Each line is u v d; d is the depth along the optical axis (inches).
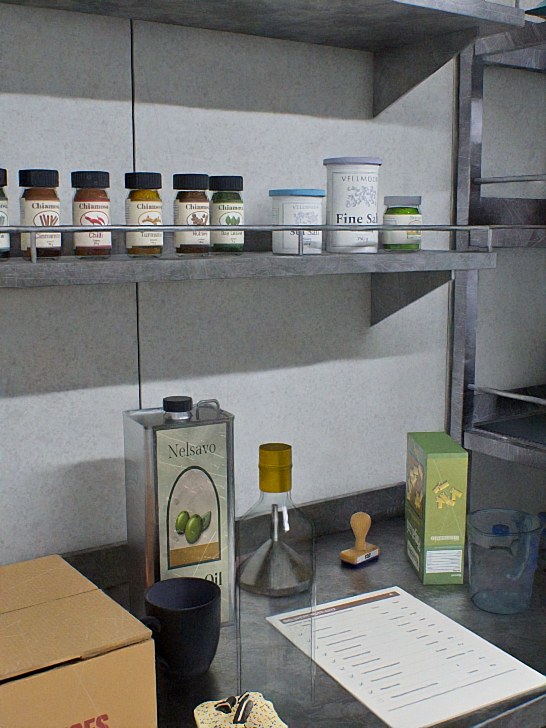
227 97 48.11
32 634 30.94
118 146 44.97
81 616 32.44
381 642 40.64
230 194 41.76
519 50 58.22
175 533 40.62
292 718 34.46
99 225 36.24
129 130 45.19
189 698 35.97
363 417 56.66
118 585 47.55
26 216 36.37
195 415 42.00
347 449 56.27
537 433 57.98
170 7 41.99
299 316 52.78
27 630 31.25
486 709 34.96
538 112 62.17
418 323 58.28
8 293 42.81
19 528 44.69
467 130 56.65
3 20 40.89
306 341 53.32
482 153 59.56
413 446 49.40
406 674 37.65
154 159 46.19
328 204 46.42
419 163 56.50
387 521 57.94
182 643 36.61
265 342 51.66
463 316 58.51
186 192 40.09
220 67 47.62
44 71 42.32
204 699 35.89
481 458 63.51
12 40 41.26
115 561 47.32
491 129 59.75
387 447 58.19
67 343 44.86
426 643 40.50
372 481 57.84
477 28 45.76
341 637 41.18
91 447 46.35
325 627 42.24
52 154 43.11
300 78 50.59
